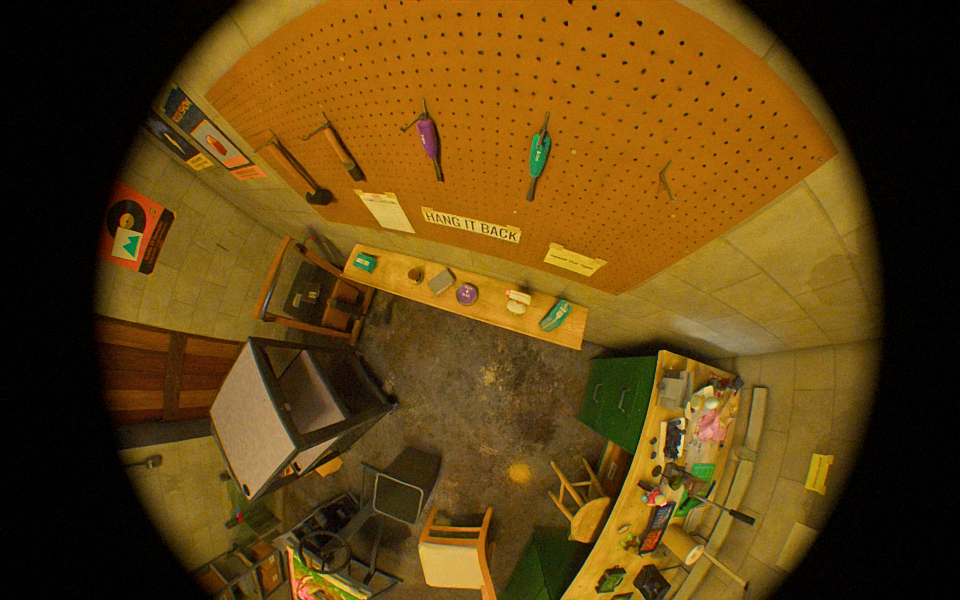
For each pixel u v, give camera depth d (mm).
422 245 860
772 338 455
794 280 220
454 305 963
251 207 832
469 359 1636
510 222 517
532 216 468
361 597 426
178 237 483
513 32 126
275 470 495
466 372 1615
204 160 355
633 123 188
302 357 979
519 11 101
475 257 832
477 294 941
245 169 454
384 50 154
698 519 526
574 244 515
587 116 208
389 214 626
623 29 87
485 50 154
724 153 147
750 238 239
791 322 321
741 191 172
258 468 491
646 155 223
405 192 499
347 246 1144
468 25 124
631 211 339
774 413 442
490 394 1577
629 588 466
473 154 338
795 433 299
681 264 427
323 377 960
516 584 939
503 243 627
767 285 296
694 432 659
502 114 246
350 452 1455
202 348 893
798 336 340
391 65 179
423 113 265
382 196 533
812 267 160
